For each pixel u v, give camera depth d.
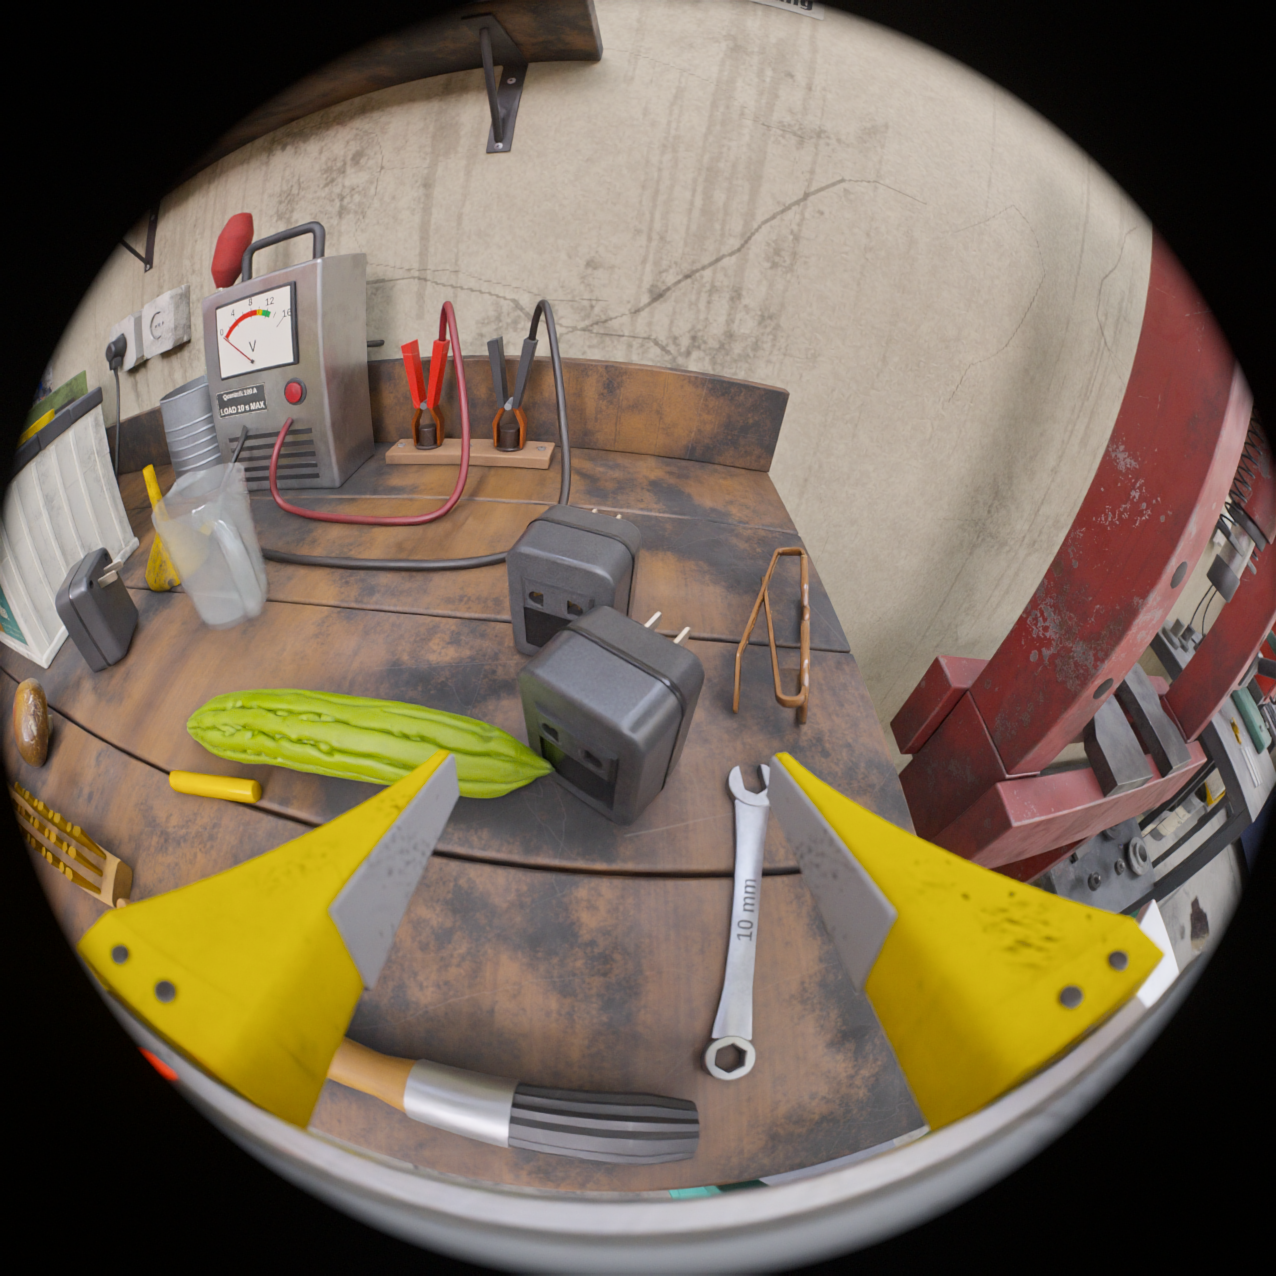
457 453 0.401
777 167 0.284
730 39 0.167
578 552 0.203
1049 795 0.274
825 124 0.238
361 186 0.264
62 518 0.156
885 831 0.080
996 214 0.265
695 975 0.146
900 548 0.581
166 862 0.121
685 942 0.156
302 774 0.178
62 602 0.129
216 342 0.242
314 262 0.223
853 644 0.699
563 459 0.342
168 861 0.122
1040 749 0.264
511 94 0.216
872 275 0.354
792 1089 0.111
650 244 0.350
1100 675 0.211
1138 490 0.171
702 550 0.348
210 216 0.212
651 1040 0.126
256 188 0.215
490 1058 0.112
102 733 0.147
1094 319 0.313
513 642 0.258
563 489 0.337
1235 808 0.267
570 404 0.428
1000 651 0.314
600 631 0.168
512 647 0.255
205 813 0.147
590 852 0.180
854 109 0.216
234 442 0.313
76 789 0.114
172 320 0.272
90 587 0.150
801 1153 0.088
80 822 0.103
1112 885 0.688
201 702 0.188
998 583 0.616
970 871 0.062
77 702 0.150
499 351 0.351
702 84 0.218
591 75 0.209
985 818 0.286
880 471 0.509
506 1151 0.084
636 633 0.170
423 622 0.259
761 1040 0.127
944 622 0.670
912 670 0.743
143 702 0.173
